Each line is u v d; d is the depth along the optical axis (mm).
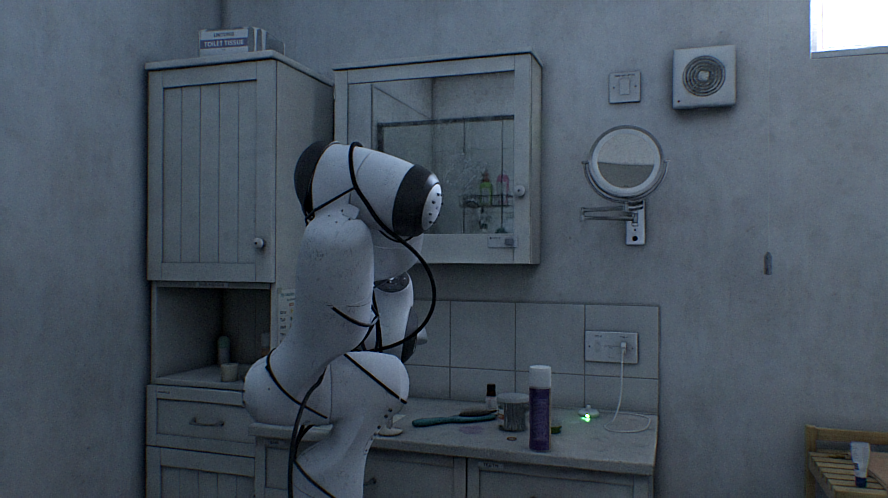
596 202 1935
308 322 936
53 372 1704
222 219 1909
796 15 1776
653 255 1886
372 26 2157
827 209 1751
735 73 1822
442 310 2069
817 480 1600
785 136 1783
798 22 1775
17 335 1609
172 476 1958
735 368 1818
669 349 1871
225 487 1902
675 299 1867
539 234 1960
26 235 1631
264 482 1756
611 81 1915
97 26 1832
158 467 1965
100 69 1842
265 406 985
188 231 1945
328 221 899
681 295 1862
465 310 2047
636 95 1894
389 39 2139
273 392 981
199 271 1925
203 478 1925
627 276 1907
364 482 1643
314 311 923
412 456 1628
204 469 1916
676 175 1868
